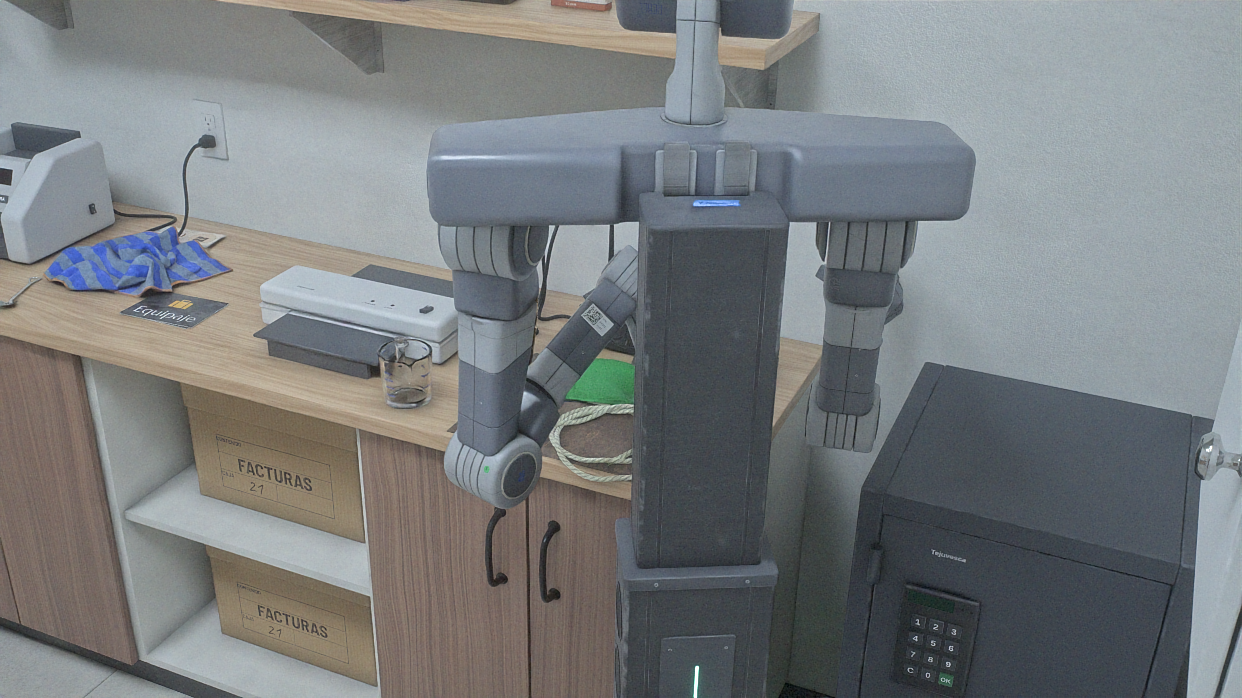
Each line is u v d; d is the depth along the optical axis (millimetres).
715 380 1236
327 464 2295
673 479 1283
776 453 2079
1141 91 1869
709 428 1260
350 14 2046
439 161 1200
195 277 2436
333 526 2355
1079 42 1877
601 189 1223
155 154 2727
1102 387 2076
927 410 2012
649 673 1374
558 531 1942
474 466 1493
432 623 2145
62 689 2641
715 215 1184
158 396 2445
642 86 2195
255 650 2584
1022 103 1946
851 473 2337
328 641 2497
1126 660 1749
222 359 2144
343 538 2354
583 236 2367
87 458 2349
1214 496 1042
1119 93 1883
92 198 2599
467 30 1970
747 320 1209
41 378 2309
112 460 2365
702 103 1275
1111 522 1740
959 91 1977
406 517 2068
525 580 2015
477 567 2047
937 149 1242
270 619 2543
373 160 2495
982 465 1867
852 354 1527
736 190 1247
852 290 1457
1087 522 1739
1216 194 1884
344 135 2499
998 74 1943
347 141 2502
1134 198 1935
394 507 2070
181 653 2572
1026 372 2119
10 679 2665
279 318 2203
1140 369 2038
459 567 2064
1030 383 2101
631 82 2200
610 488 1842
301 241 2622
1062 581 1740
